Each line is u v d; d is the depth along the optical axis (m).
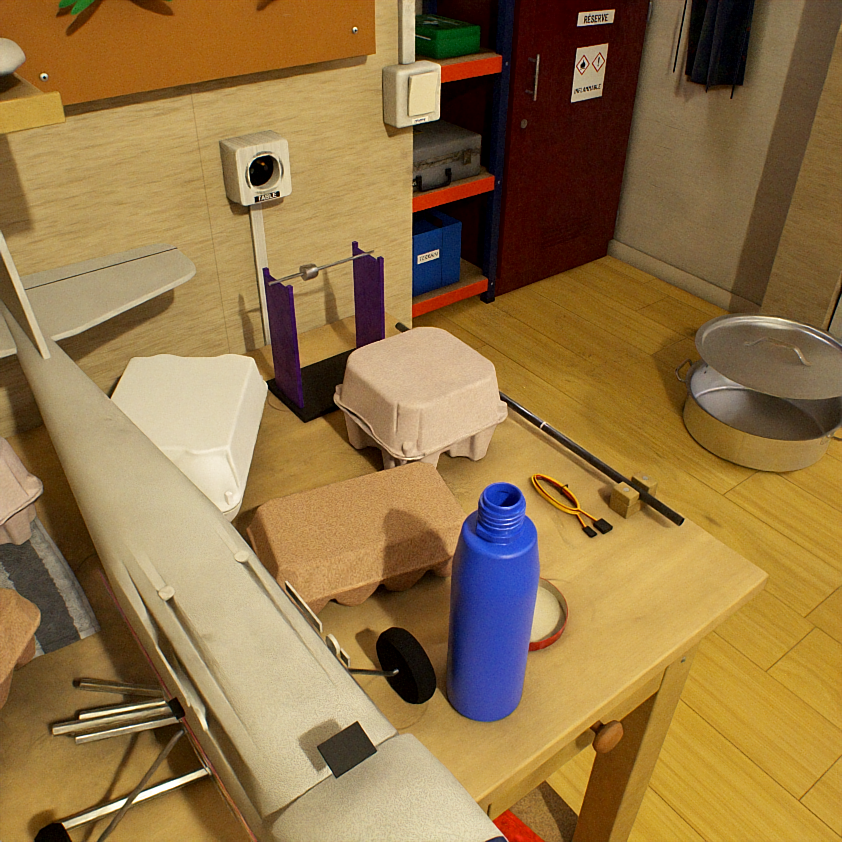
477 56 2.353
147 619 0.480
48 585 0.748
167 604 0.463
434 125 2.590
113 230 0.906
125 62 0.795
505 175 2.630
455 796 0.355
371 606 0.738
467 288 2.769
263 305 1.074
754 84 2.461
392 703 0.656
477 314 2.807
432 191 2.471
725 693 1.581
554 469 0.897
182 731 0.512
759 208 2.604
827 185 2.145
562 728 0.638
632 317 2.800
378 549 0.704
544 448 0.927
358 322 1.031
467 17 2.500
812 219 2.215
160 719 0.585
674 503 2.031
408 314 1.260
